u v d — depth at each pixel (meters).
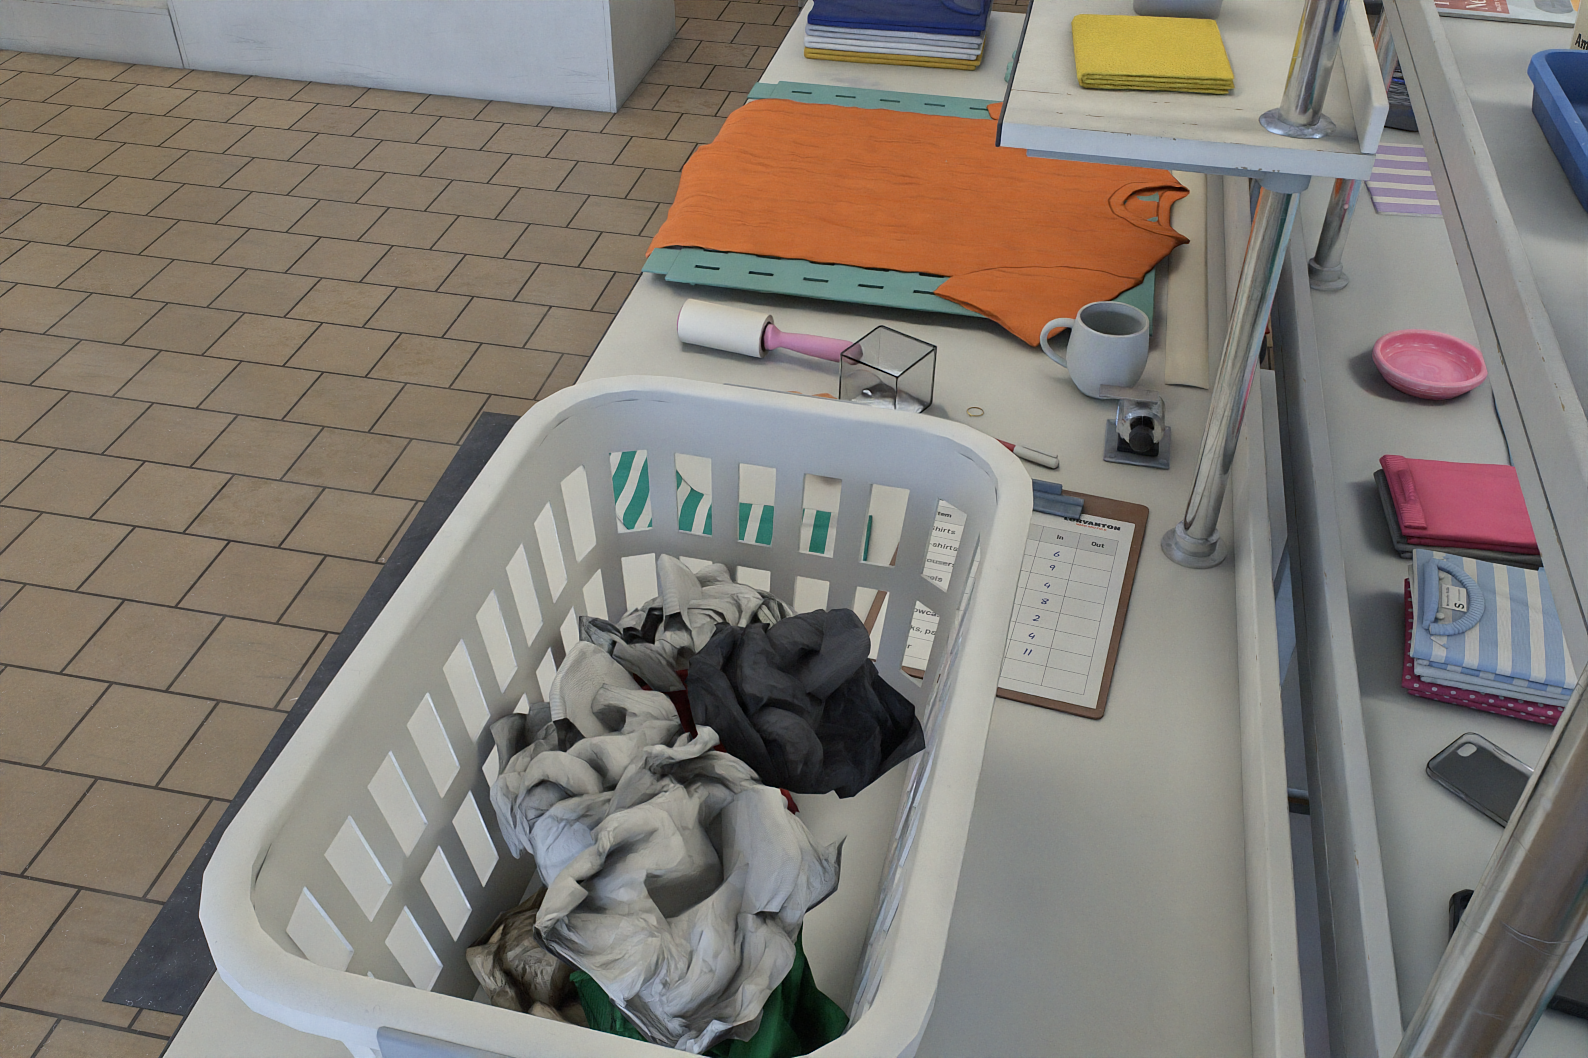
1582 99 1.183
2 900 2.197
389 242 3.831
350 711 0.878
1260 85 1.228
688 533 1.213
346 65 4.602
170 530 2.886
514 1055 0.702
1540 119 1.151
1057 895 1.117
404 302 3.590
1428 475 1.486
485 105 4.536
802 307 1.808
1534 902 0.421
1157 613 1.370
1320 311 1.810
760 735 0.940
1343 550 1.446
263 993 0.728
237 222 3.908
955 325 1.777
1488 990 0.448
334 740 0.864
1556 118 1.088
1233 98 1.206
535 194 4.061
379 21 4.485
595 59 4.409
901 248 1.866
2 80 4.632
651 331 1.759
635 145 4.320
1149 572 1.417
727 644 0.965
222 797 2.355
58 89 4.584
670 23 4.933
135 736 2.457
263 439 3.131
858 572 1.191
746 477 1.531
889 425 1.119
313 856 0.849
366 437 3.141
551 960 0.994
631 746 0.962
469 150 4.279
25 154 4.216
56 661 2.596
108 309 3.546
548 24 4.373
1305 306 1.680
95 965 2.110
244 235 3.851
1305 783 2.069
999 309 1.740
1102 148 1.162
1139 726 1.256
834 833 1.154
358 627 2.661
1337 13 1.097
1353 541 1.457
